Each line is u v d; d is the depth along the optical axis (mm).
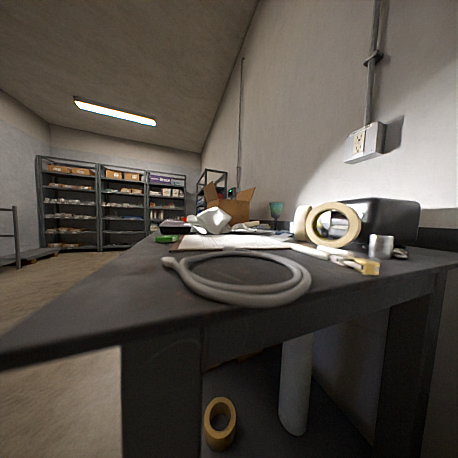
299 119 883
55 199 3212
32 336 73
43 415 676
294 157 918
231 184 1992
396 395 390
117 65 1984
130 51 1807
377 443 426
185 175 4091
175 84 2236
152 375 127
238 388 642
